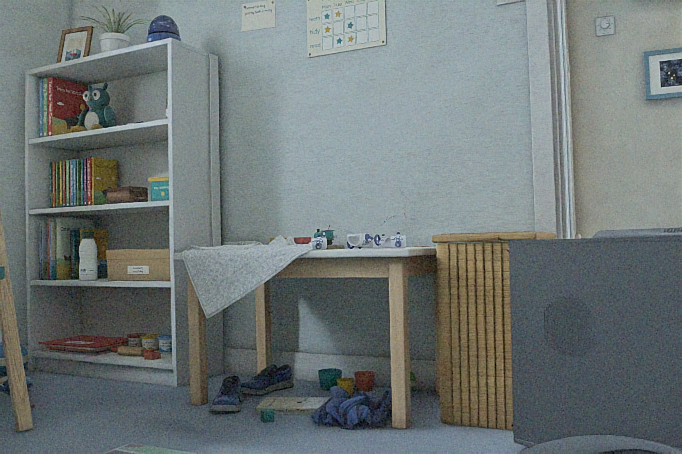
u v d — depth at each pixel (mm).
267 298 2263
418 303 2094
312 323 2265
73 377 2370
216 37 2467
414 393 2018
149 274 2291
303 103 2293
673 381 1146
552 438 1355
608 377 1251
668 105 2842
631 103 2911
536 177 1920
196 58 2321
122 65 2456
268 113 2357
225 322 2430
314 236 2189
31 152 2532
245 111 2402
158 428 1680
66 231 2531
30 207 2521
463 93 2037
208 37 2484
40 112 2557
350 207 2206
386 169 2149
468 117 2029
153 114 2571
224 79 2447
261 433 1622
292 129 2311
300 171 2294
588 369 1287
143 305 2581
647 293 1187
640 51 2895
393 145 2140
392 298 1645
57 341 2522
